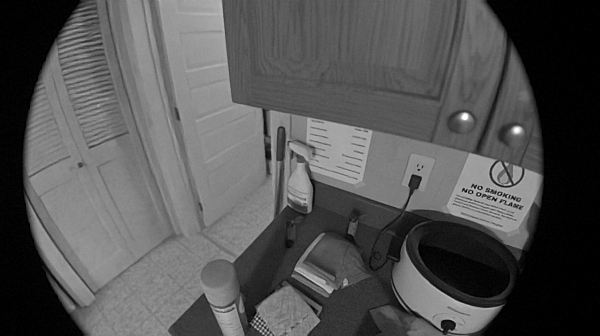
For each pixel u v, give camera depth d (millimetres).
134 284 1509
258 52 394
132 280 1535
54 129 1030
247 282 615
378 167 700
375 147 677
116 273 1536
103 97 1210
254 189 2489
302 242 734
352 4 278
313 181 856
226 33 405
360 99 329
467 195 581
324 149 778
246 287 602
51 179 1059
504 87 224
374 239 739
